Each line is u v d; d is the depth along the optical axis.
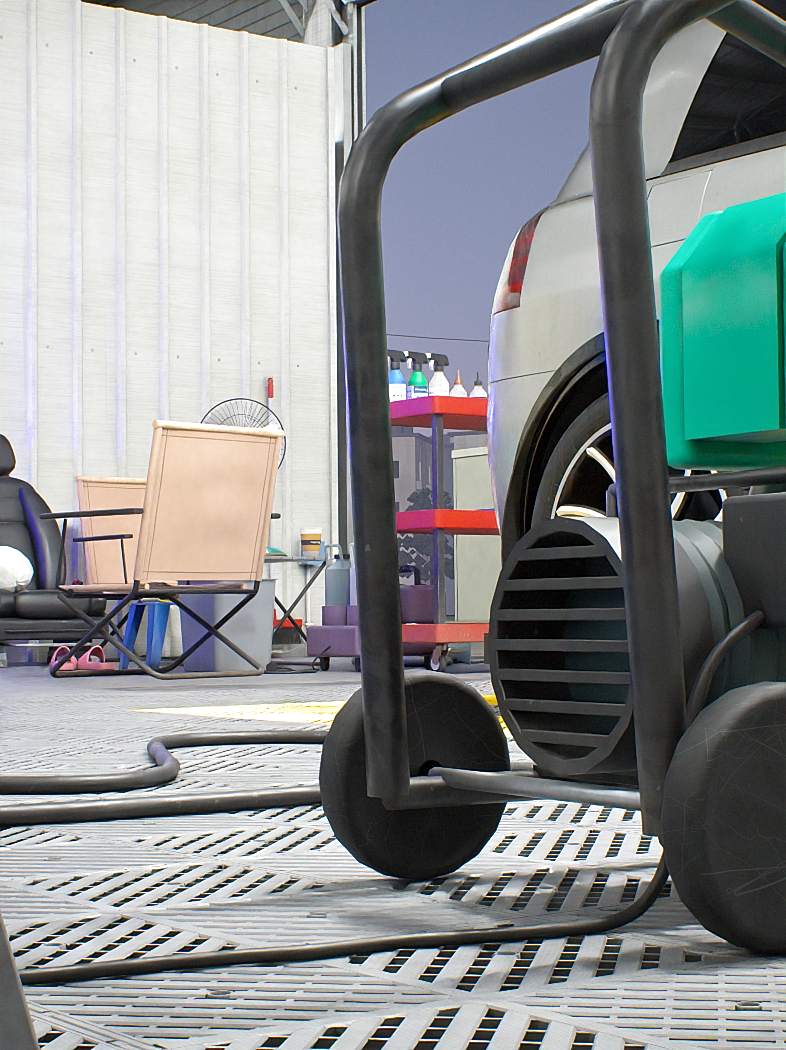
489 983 1.097
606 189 1.198
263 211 9.755
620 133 1.195
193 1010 1.030
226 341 9.602
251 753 2.944
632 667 1.199
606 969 1.143
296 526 9.794
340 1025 0.995
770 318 1.415
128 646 7.534
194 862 1.646
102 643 8.535
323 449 9.905
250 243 9.704
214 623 7.020
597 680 1.326
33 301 8.997
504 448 3.962
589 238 3.769
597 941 1.233
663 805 1.161
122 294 9.263
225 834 1.855
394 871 1.500
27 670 7.525
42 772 2.612
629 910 1.273
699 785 1.141
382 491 1.456
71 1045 0.951
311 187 9.926
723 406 1.456
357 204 1.453
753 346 1.429
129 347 9.293
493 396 4.005
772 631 1.347
